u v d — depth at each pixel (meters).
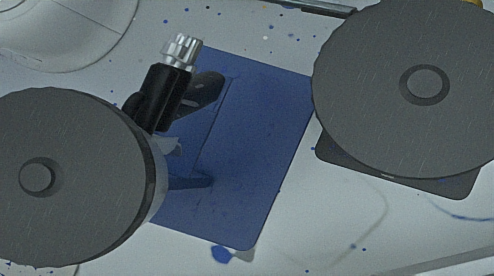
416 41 0.454
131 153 0.451
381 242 0.830
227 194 0.824
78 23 0.755
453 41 0.454
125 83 0.835
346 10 0.827
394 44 0.453
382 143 0.452
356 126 0.452
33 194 0.448
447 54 0.453
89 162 0.450
